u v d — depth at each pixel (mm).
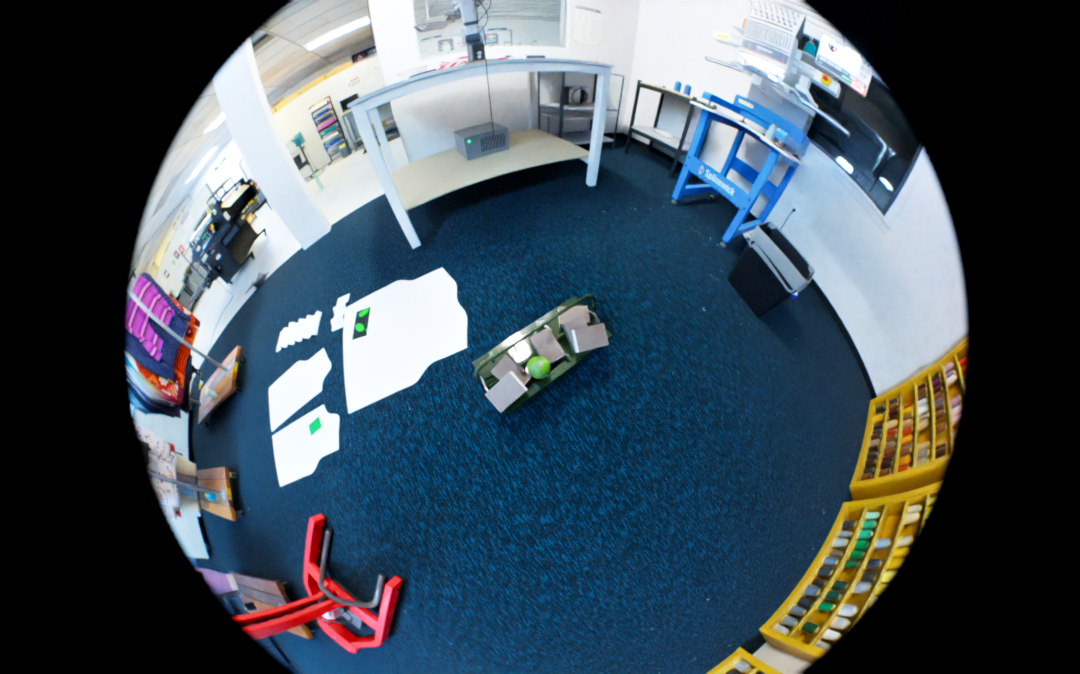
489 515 615
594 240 1159
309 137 1992
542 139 1374
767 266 783
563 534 589
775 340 902
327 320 944
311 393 760
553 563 539
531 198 1345
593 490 657
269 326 932
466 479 667
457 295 995
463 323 930
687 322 941
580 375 837
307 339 890
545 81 1273
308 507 513
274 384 755
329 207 1586
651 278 1049
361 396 776
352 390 784
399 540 536
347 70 1385
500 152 1249
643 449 714
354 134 2654
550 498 647
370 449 684
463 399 793
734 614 300
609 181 1487
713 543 519
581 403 791
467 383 820
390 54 558
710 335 913
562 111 1322
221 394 537
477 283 1025
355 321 937
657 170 1669
